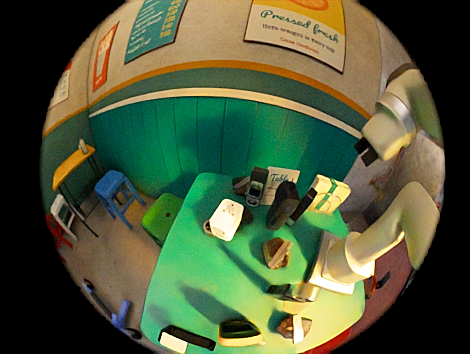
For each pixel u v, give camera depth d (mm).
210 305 113
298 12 143
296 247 245
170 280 136
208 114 533
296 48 295
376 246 81
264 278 178
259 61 373
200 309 100
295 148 585
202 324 68
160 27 193
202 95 472
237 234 268
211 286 151
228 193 382
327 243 231
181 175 790
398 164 443
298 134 539
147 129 598
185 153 678
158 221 474
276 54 340
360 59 202
